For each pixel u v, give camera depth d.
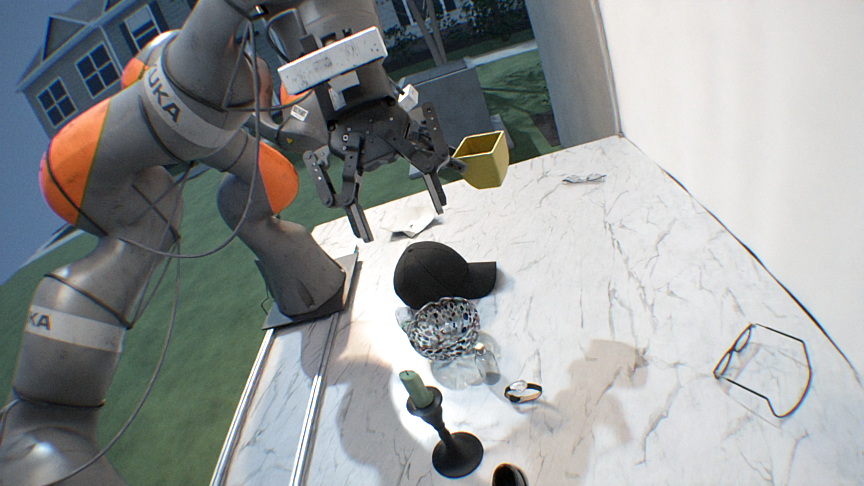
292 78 0.325
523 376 0.804
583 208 1.214
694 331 0.735
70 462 0.347
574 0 1.796
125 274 0.465
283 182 1.060
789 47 0.515
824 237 0.566
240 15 0.346
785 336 0.635
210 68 0.381
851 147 0.453
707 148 0.913
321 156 0.405
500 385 0.805
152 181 0.503
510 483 0.579
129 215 0.476
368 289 1.235
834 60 0.431
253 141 0.995
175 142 0.425
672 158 1.152
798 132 0.564
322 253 1.231
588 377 0.748
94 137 0.395
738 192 0.825
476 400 0.794
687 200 1.072
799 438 0.486
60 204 0.417
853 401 0.480
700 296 0.797
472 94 3.641
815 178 0.554
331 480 0.730
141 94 0.398
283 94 0.700
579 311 0.894
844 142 0.465
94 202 0.434
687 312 0.778
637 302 0.853
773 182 0.683
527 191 1.406
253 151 0.982
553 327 0.883
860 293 0.491
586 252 1.048
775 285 0.733
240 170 0.971
